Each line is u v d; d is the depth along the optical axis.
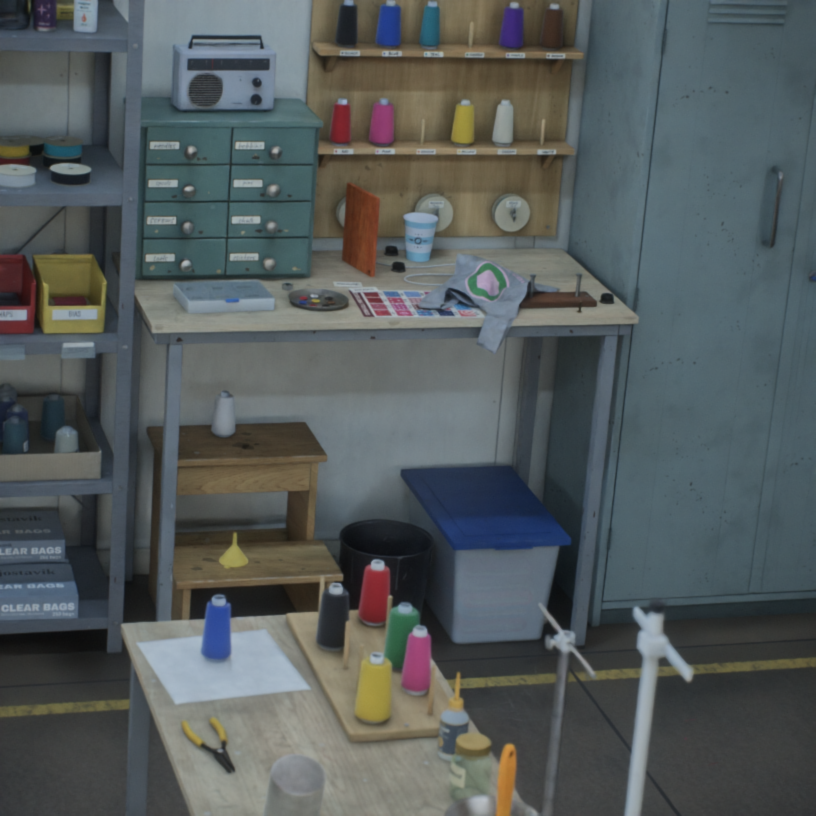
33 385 6.255
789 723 5.975
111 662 6.017
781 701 6.085
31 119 6.009
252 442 6.212
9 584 6.014
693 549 6.416
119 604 6.015
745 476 6.380
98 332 5.815
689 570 6.436
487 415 6.638
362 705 4.033
